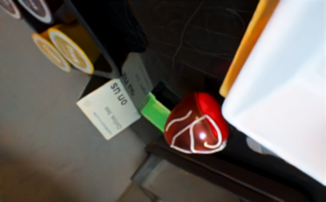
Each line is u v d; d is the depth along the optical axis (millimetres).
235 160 282
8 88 326
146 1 175
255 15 86
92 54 234
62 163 395
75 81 384
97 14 220
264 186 246
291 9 62
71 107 388
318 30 80
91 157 428
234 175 267
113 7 205
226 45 159
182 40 182
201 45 174
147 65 243
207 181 279
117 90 322
